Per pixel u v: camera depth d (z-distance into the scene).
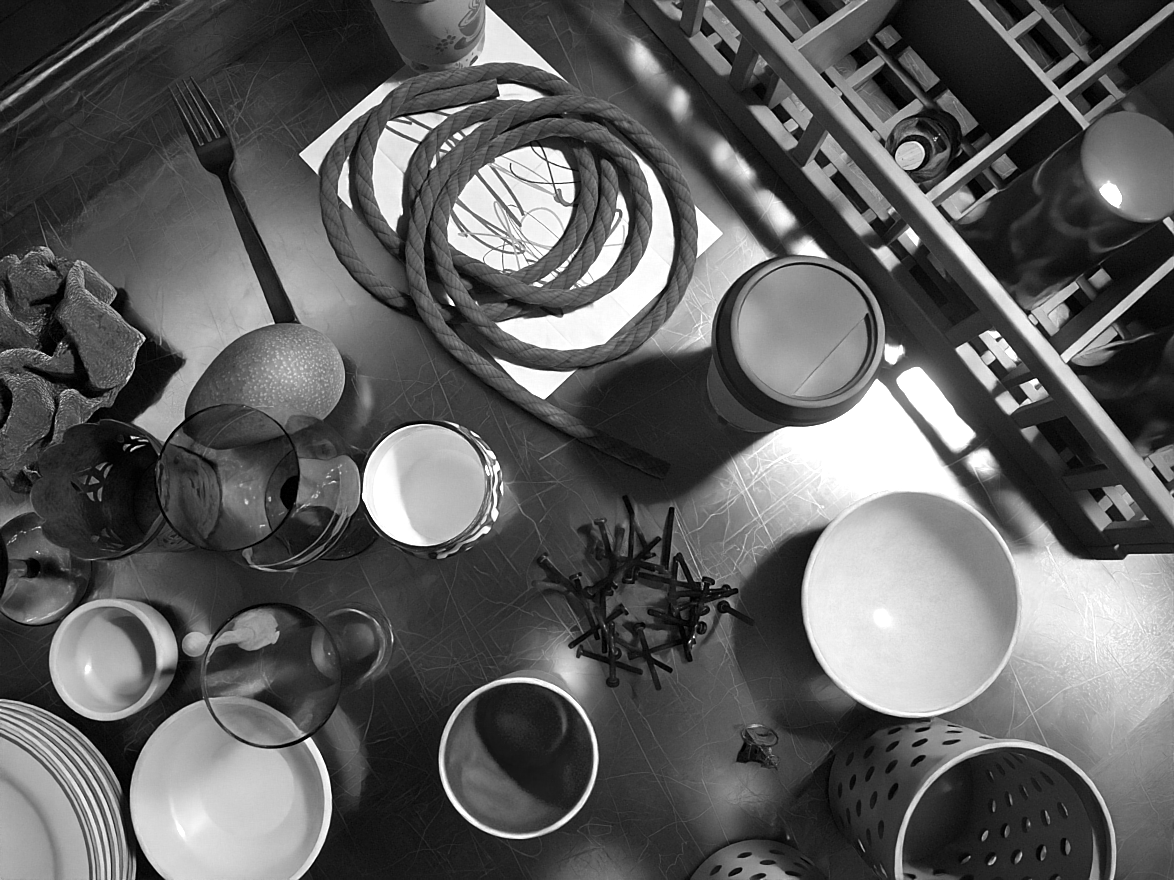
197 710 0.480
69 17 1.500
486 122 0.558
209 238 0.555
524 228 0.560
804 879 0.437
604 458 0.541
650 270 0.558
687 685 0.522
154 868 0.499
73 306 0.496
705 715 0.520
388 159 0.565
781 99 0.552
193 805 0.494
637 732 0.518
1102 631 0.531
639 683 0.522
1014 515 0.541
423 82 0.552
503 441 0.541
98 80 0.506
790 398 0.412
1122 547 0.506
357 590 0.526
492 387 0.545
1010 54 0.496
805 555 0.535
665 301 0.544
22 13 1.500
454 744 0.433
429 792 0.510
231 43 0.557
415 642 0.522
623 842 0.508
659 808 0.511
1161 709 0.520
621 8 0.585
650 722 0.519
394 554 0.530
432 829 0.507
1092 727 0.523
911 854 0.505
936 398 0.550
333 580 0.527
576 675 0.522
